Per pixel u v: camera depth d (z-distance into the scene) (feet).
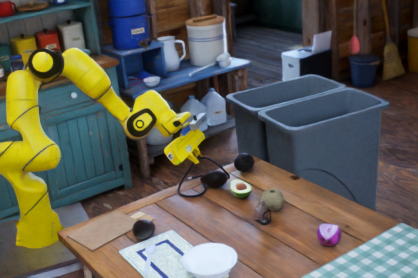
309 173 8.306
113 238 6.565
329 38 16.548
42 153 6.912
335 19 17.621
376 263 5.762
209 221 6.749
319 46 16.433
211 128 14.561
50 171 11.975
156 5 14.688
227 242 6.327
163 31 15.031
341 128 8.253
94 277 6.700
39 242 7.299
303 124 8.978
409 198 11.758
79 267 7.105
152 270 5.958
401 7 19.919
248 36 24.914
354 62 17.623
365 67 17.546
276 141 8.362
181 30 15.283
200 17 14.573
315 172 8.343
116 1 12.673
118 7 12.710
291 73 16.622
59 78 11.492
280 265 5.873
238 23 26.587
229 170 7.889
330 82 9.552
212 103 14.504
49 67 6.858
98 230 6.746
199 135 7.593
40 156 6.908
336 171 8.469
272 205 6.733
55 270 6.992
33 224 7.239
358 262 5.802
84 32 12.804
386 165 13.134
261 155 9.028
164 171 13.827
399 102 16.534
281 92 9.773
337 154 8.374
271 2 25.258
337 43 17.922
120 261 6.175
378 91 17.484
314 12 17.151
